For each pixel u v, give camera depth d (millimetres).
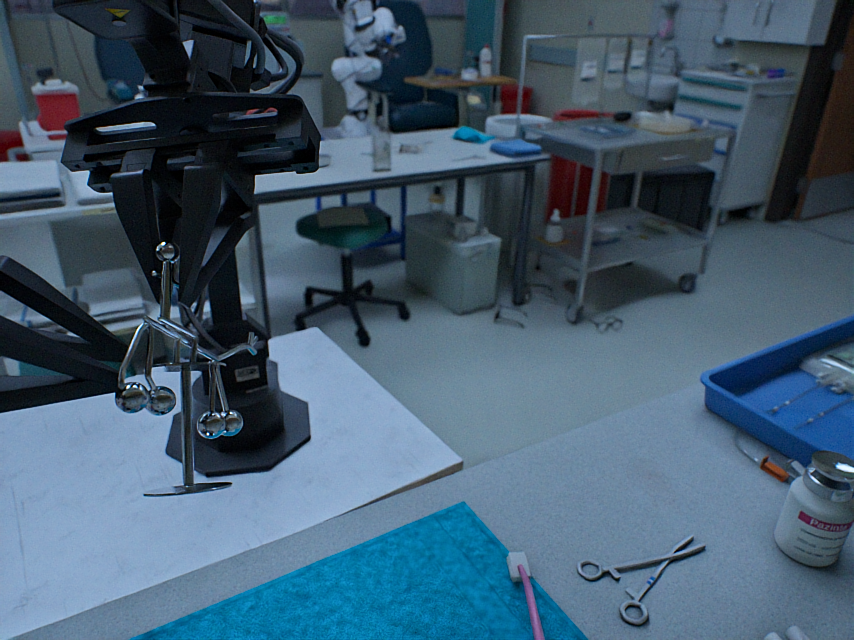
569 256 2972
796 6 3914
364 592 617
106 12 319
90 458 914
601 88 5664
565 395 2549
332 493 864
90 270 2243
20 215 1684
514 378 2651
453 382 2613
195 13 421
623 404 2504
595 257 3050
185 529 801
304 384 1095
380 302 3016
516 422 2383
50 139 2080
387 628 583
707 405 904
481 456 2206
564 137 2835
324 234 2702
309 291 3146
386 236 3666
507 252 3627
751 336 3027
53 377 316
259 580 631
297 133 367
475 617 595
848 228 4471
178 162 425
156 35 350
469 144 3077
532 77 6416
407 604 606
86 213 1757
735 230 4373
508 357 2800
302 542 675
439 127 5731
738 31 4264
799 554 661
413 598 612
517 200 3224
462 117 5581
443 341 2911
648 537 693
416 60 5716
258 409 910
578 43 5788
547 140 3105
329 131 3590
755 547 685
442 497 739
